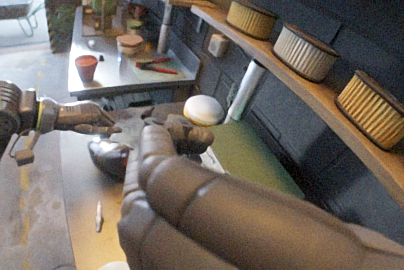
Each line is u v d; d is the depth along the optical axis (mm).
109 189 481
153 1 1460
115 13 1533
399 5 276
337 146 478
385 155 222
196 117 687
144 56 1091
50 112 259
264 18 377
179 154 109
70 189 444
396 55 313
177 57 1178
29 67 1975
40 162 1261
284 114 624
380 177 206
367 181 410
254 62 493
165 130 73
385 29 316
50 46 2213
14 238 850
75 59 746
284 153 622
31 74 1899
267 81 660
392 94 234
